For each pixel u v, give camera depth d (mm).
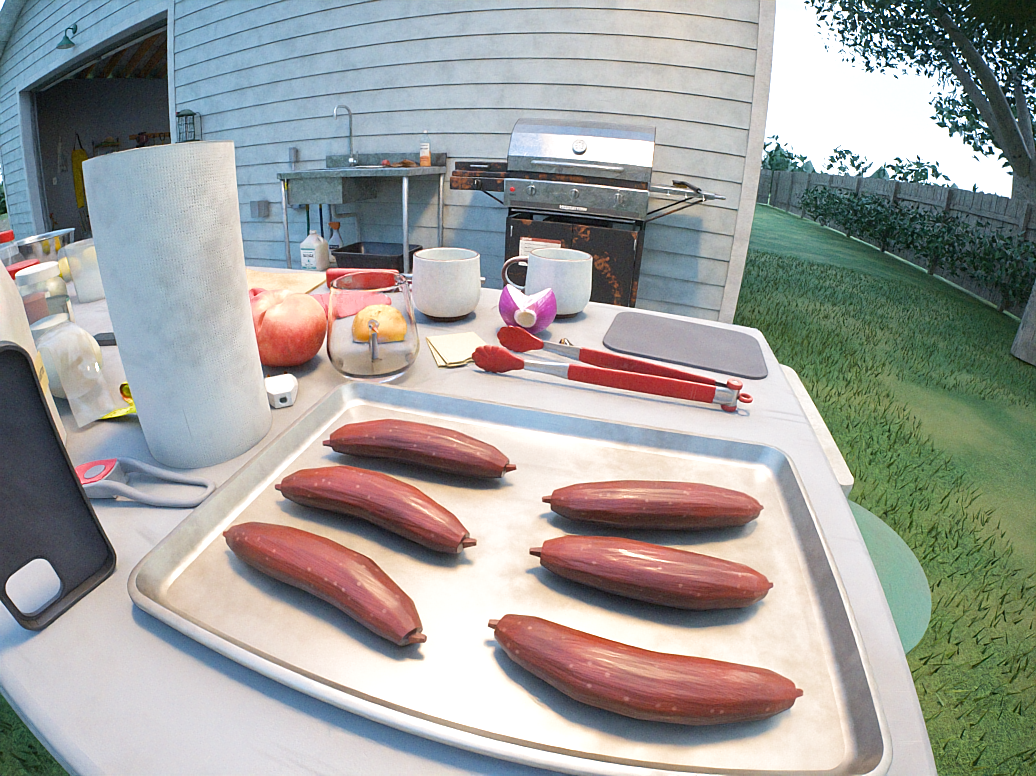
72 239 947
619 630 221
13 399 163
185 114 2993
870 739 142
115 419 368
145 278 253
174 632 196
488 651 210
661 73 2227
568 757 149
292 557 219
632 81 2290
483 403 396
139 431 355
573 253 668
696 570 219
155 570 218
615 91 2346
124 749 135
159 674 173
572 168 2049
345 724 170
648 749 163
